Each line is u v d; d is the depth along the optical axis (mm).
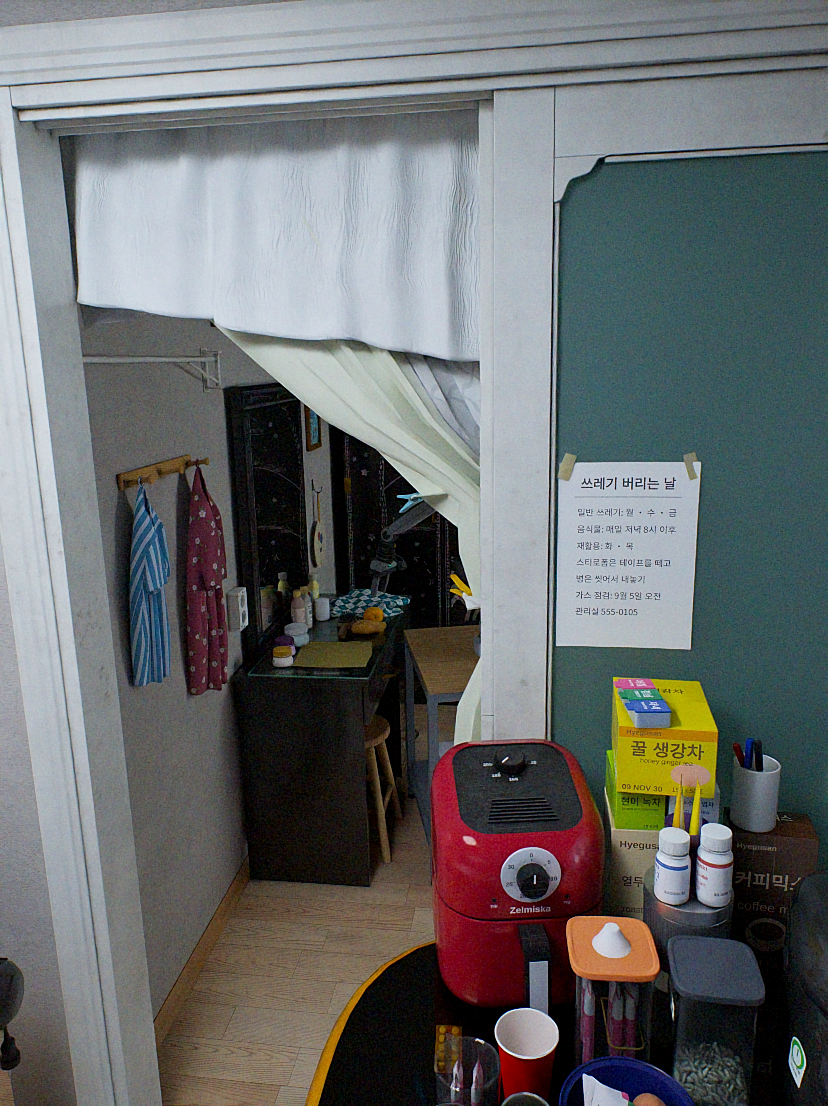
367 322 1382
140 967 1681
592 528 1295
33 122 1294
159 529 1941
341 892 2621
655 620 1313
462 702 1544
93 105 1237
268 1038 2061
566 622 1334
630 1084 1002
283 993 2207
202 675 2230
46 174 1329
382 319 1359
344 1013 1205
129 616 1899
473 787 1224
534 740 1320
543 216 1192
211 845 2408
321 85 1177
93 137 1379
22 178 1267
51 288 1346
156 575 1855
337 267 1355
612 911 1215
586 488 1282
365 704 2506
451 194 1310
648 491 1270
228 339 2507
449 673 2611
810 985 944
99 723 1510
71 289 1405
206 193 1387
